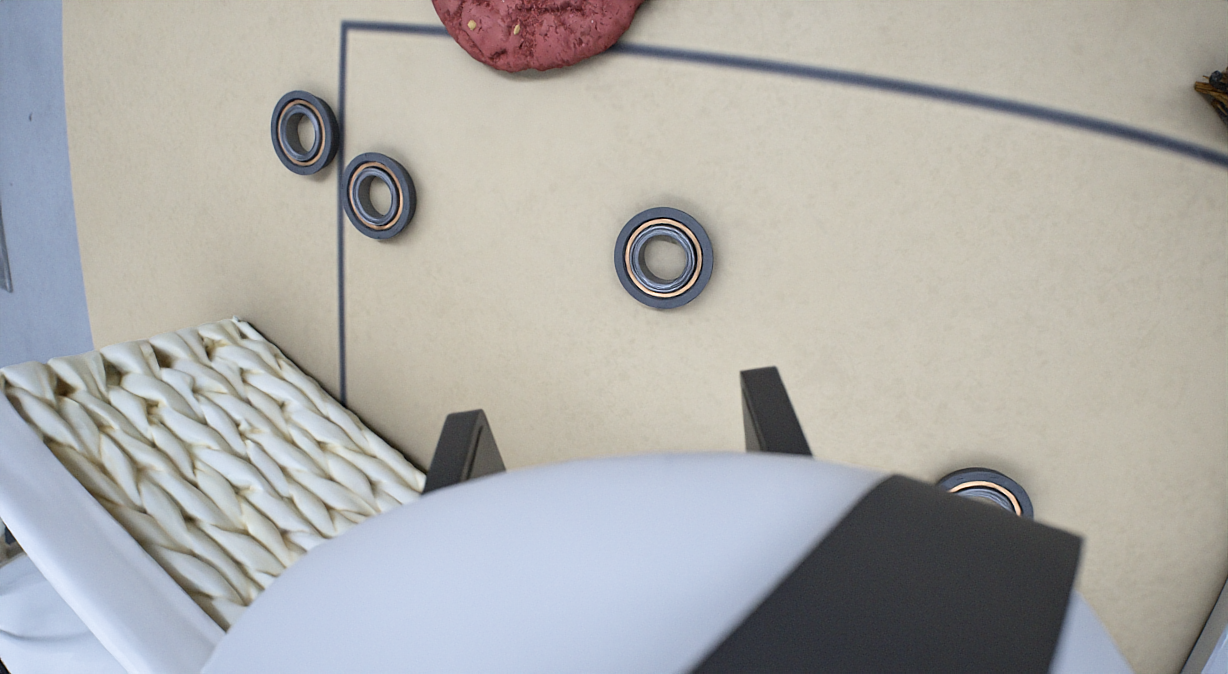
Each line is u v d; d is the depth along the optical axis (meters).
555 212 0.226
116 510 0.195
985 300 0.182
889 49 0.171
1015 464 0.192
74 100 0.313
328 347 0.289
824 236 0.194
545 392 0.251
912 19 0.166
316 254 0.275
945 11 0.163
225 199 0.287
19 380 0.206
